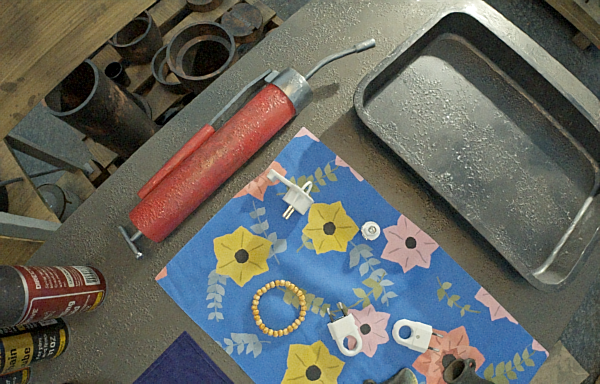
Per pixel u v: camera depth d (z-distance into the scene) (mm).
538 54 507
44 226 673
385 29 514
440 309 412
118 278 422
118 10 265
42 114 1420
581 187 447
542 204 441
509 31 517
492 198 443
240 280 422
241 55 1482
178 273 424
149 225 386
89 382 389
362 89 433
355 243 433
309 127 473
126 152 879
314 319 410
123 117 765
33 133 1397
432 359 398
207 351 402
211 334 406
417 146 461
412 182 454
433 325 408
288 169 457
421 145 461
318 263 426
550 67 501
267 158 462
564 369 1087
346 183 453
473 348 400
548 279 391
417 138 464
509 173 452
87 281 379
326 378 393
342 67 497
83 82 741
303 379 393
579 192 445
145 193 424
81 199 1160
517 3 1572
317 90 488
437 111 474
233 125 413
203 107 481
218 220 441
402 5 526
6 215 573
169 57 888
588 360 1153
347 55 464
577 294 414
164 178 433
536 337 402
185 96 1433
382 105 476
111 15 263
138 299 416
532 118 473
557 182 448
